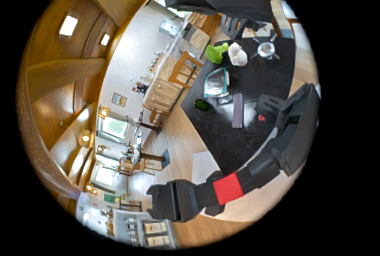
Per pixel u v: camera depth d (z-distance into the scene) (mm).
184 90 2600
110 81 2678
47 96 613
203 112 544
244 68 357
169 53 2124
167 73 2322
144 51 2547
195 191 96
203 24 2041
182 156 1523
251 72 312
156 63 2562
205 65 718
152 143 3125
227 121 366
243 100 324
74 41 844
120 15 1533
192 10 83
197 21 2300
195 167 520
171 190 123
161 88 2440
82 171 2060
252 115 261
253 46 309
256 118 240
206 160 480
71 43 797
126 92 2922
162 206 98
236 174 73
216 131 399
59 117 1027
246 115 287
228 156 279
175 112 2557
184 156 1478
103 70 2468
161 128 2934
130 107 3144
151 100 2517
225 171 249
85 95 2111
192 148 1414
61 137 983
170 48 2089
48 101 652
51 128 742
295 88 279
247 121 273
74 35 759
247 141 238
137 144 1830
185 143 1635
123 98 2959
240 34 109
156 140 2921
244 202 118
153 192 134
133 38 2323
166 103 2628
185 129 1837
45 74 427
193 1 61
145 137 3639
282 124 74
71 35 674
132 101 3076
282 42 130
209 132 436
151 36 2400
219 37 1853
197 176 460
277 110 112
